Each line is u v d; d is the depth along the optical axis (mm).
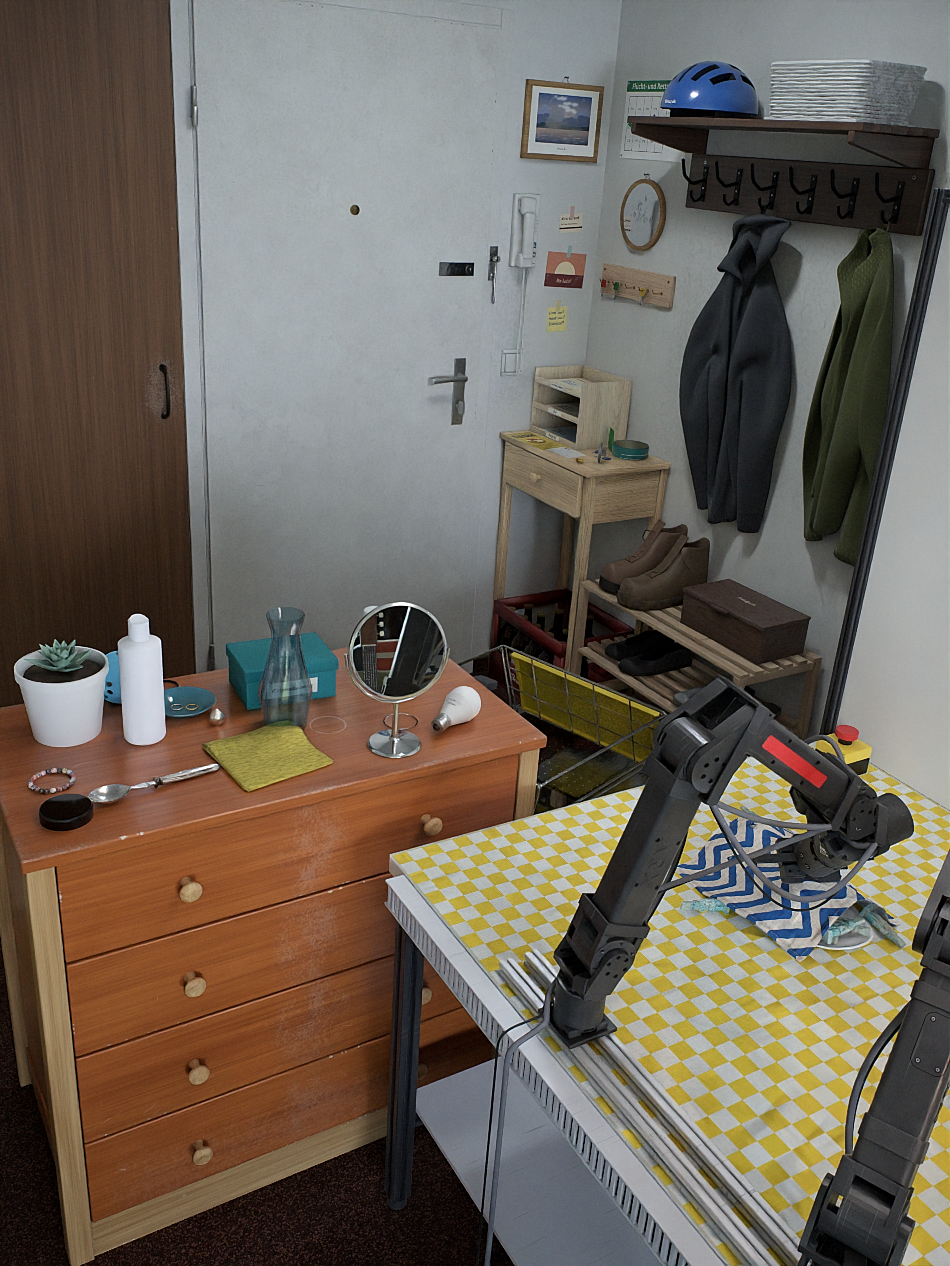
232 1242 1878
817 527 2818
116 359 2900
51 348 2810
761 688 3216
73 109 2638
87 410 2911
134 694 1742
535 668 3061
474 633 3890
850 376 2644
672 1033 1386
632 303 3449
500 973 1459
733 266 2917
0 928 2001
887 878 1718
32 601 3025
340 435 3318
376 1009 1952
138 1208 1848
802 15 2738
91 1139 1740
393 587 3615
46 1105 1987
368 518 3472
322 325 3162
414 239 3205
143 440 3014
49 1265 1820
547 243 3460
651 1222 1155
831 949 1530
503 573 3801
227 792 1675
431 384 3408
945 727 1894
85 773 1698
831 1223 998
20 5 2508
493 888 1633
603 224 3511
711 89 2737
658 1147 1201
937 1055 1013
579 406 3411
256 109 2857
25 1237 1863
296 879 1753
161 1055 1748
